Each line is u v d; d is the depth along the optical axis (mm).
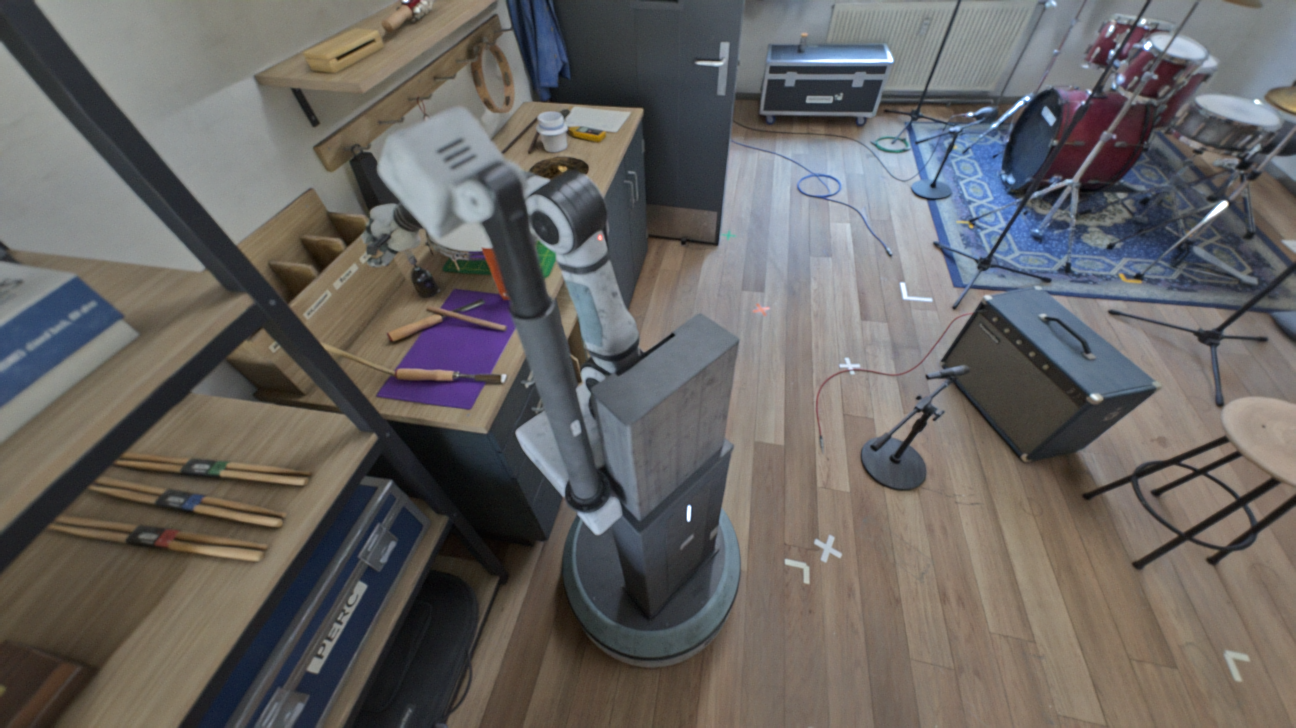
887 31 3953
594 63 2506
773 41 4233
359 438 998
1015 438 2066
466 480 1495
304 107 1307
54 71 504
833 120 4241
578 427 725
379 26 1417
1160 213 3143
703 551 1478
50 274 594
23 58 495
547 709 1549
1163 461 1689
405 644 1515
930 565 1794
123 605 809
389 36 1357
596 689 1577
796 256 3023
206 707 752
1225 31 3699
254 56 1181
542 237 737
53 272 596
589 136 2152
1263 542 1828
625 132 2217
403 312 1455
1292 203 3171
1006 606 1706
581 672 1607
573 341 2158
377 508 1094
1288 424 1457
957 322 2595
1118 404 1768
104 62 924
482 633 1693
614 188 2060
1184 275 2762
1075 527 1876
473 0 1580
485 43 1978
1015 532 1867
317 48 1181
